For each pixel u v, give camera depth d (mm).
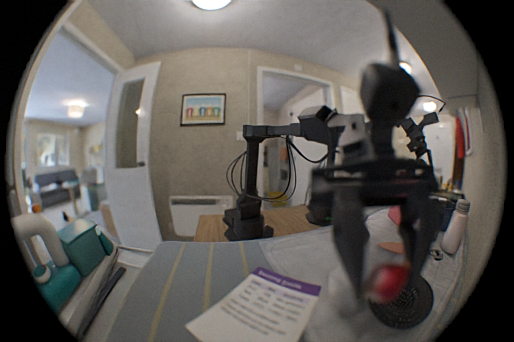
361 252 67
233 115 1318
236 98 1308
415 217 72
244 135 446
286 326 82
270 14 740
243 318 96
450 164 1177
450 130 1077
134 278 128
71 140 1874
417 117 2118
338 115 200
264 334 73
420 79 851
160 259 178
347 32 767
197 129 1262
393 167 92
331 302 104
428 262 76
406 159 81
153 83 910
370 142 104
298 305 111
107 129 839
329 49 1117
